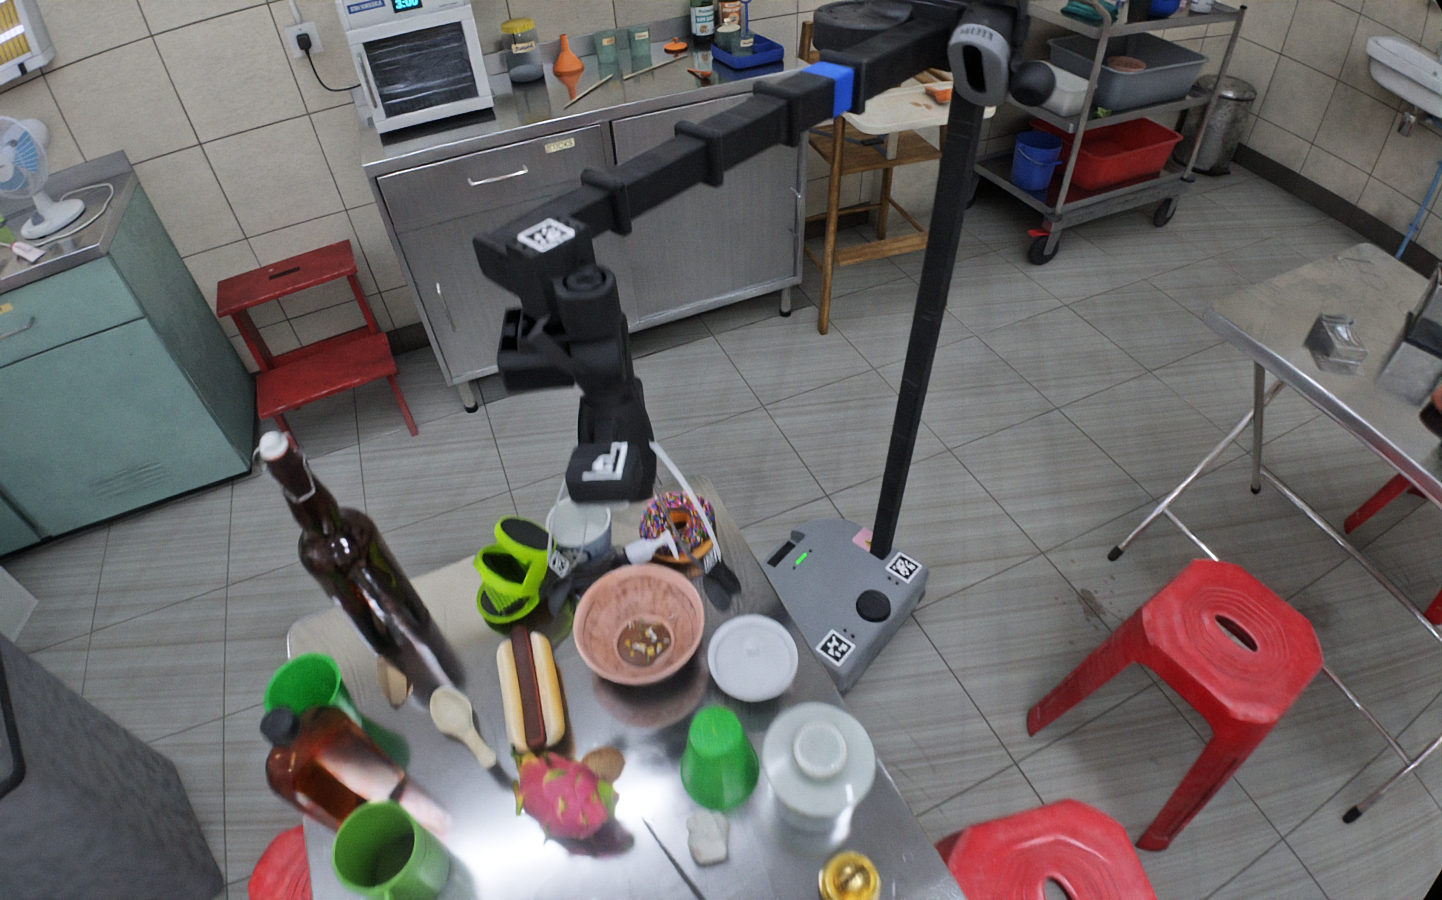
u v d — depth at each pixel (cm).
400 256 184.2
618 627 87.2
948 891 66.3
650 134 188.1
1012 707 153.7
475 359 214.3
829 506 195.1
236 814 143.5
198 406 186.7
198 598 183.1
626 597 88.6
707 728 68.7
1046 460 202.5
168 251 190.5
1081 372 227.5
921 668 161.5
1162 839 127.5
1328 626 160.0
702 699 81.6
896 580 159.3
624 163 61.0
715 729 68.6
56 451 176.3
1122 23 220.0
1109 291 257.4
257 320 222.5
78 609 181.3
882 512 153.3
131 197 173.9
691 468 207.2
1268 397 154.4
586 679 84.0
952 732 150.8
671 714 80.6
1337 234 282.4
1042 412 215.9
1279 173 309.2
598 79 194.0
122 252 161.0
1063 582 174.7
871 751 68.0
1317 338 120.4
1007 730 150.3
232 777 149.3
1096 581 174.2
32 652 171.8
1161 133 274.1
